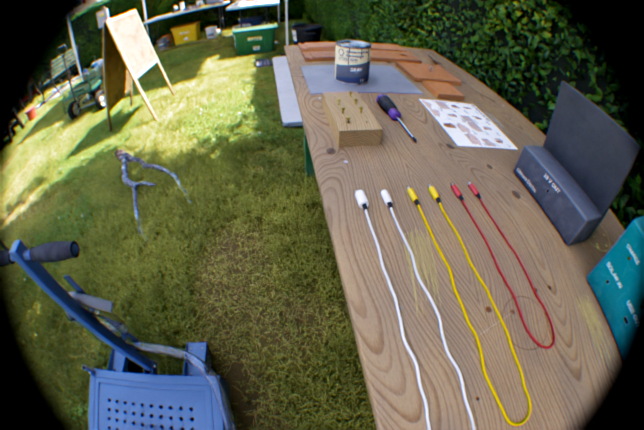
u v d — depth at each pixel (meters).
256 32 3.218
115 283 1.121
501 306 0.346
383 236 0.429
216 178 1.637
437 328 0.331
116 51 1.803
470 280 0.377
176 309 1.077
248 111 2.182
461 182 0.521
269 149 1.849
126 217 1.408
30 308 0.939
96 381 0.681
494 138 0.654
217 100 2.366
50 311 0.948
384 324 0.337
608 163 0.325
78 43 4.315
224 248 1.331
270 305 1.146
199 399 0.718
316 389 0.888
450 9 1.106
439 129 0.658
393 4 1.573
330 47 1.113
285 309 1.131
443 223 0.449
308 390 0.919
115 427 0.591
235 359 0.984
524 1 0.618
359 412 0.853
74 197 1.578
